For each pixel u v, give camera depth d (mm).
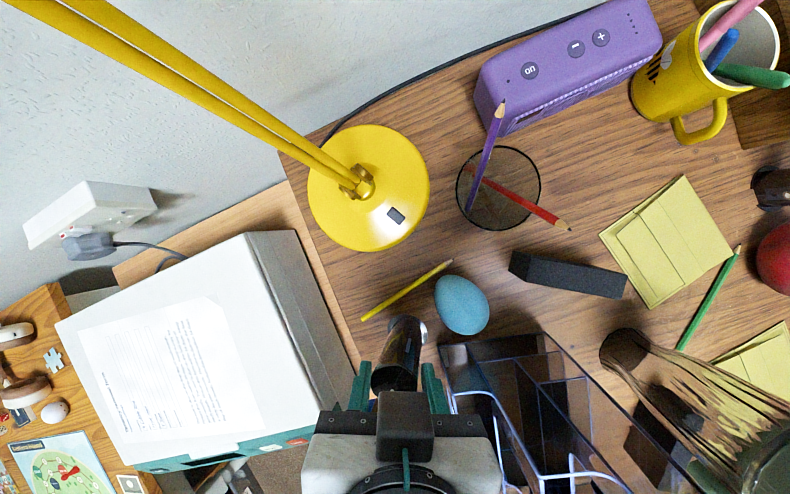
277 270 403
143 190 375
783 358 310
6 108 179
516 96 249
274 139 179
